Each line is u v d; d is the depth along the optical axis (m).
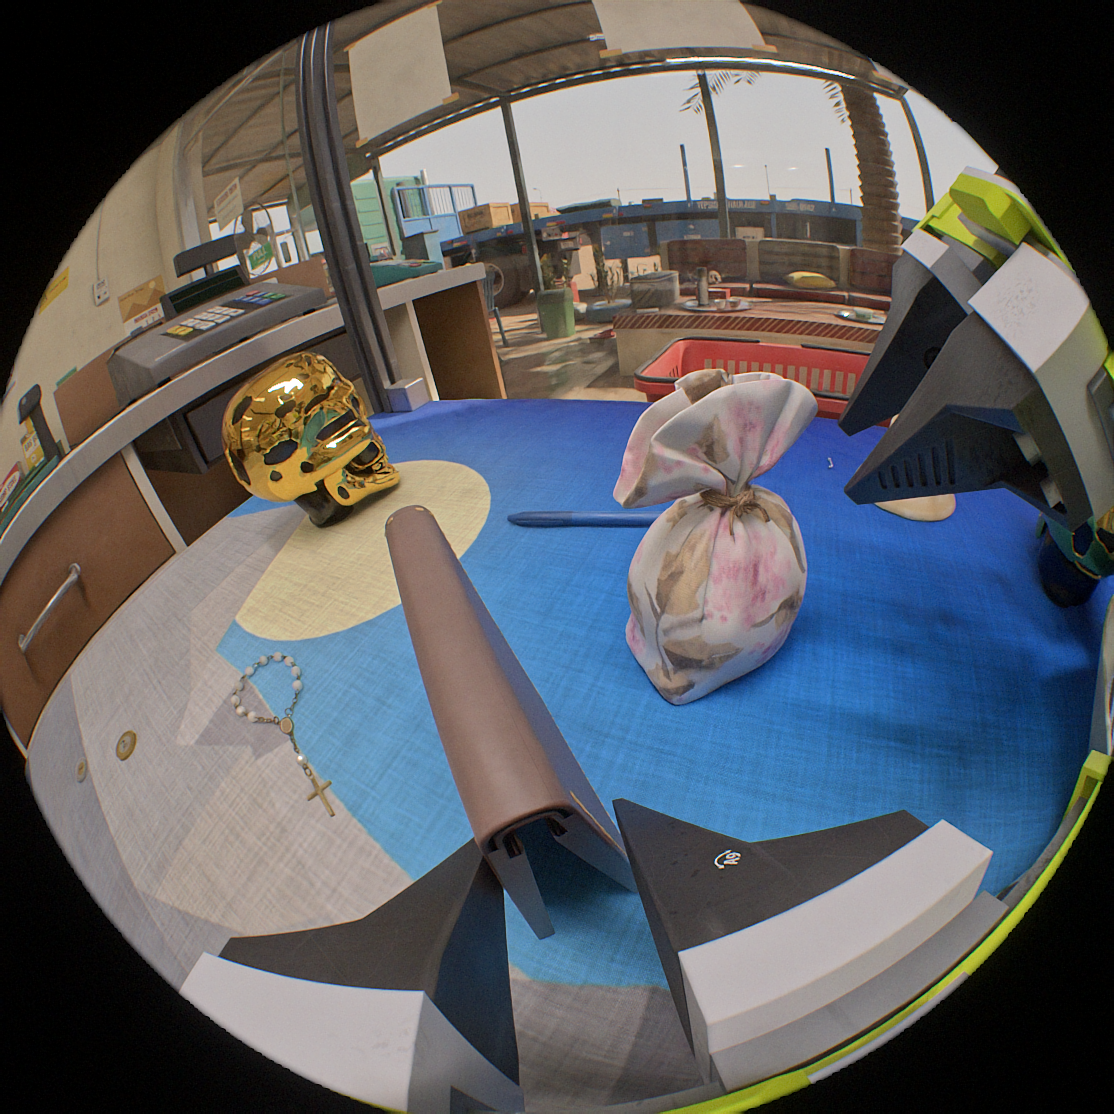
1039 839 0.079
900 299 0.100
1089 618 0.145
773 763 0.155
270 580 0.307
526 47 1.962
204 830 0.150
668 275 2.747
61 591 0.289
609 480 0.339
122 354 0.433
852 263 2.635
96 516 0.352
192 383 0.436
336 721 0.200
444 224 7.314
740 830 0.138
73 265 0.751
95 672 0.247
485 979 0.050
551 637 0.226
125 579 0.402
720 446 0.132
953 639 0.175
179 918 0.106
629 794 0.157
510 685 0.076
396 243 4.513
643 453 0.141
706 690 0.180
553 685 0.203
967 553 0.216
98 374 0.573
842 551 0.240
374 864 0.143
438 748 0.184
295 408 0.272
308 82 0.264
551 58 2.238
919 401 0.080
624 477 0.140
